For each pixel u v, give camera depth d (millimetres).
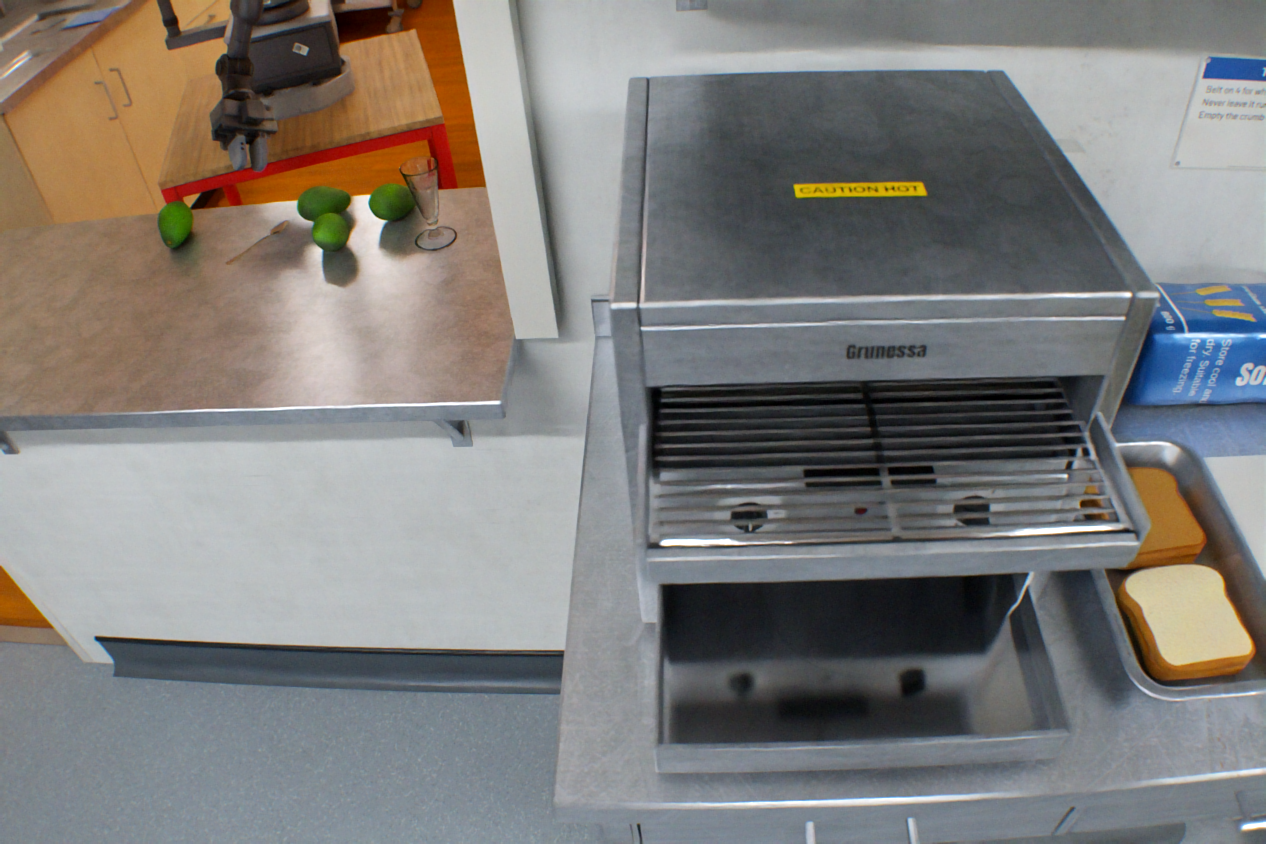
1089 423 651
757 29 918
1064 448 634
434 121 1640
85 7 2791
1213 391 979
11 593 2071
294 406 1104
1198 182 1003
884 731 735
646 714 792
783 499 717
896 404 679
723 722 755
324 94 1702
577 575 911
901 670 775
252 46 1625
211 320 1257
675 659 803
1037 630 758
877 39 917
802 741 736
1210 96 925
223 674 1869
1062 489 700
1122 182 1012
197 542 1569
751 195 685
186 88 1899
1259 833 1262
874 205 664
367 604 1672
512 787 1660
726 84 841
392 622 1710
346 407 1098
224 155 1607
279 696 1832
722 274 610
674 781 743
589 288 1158
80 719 1802
